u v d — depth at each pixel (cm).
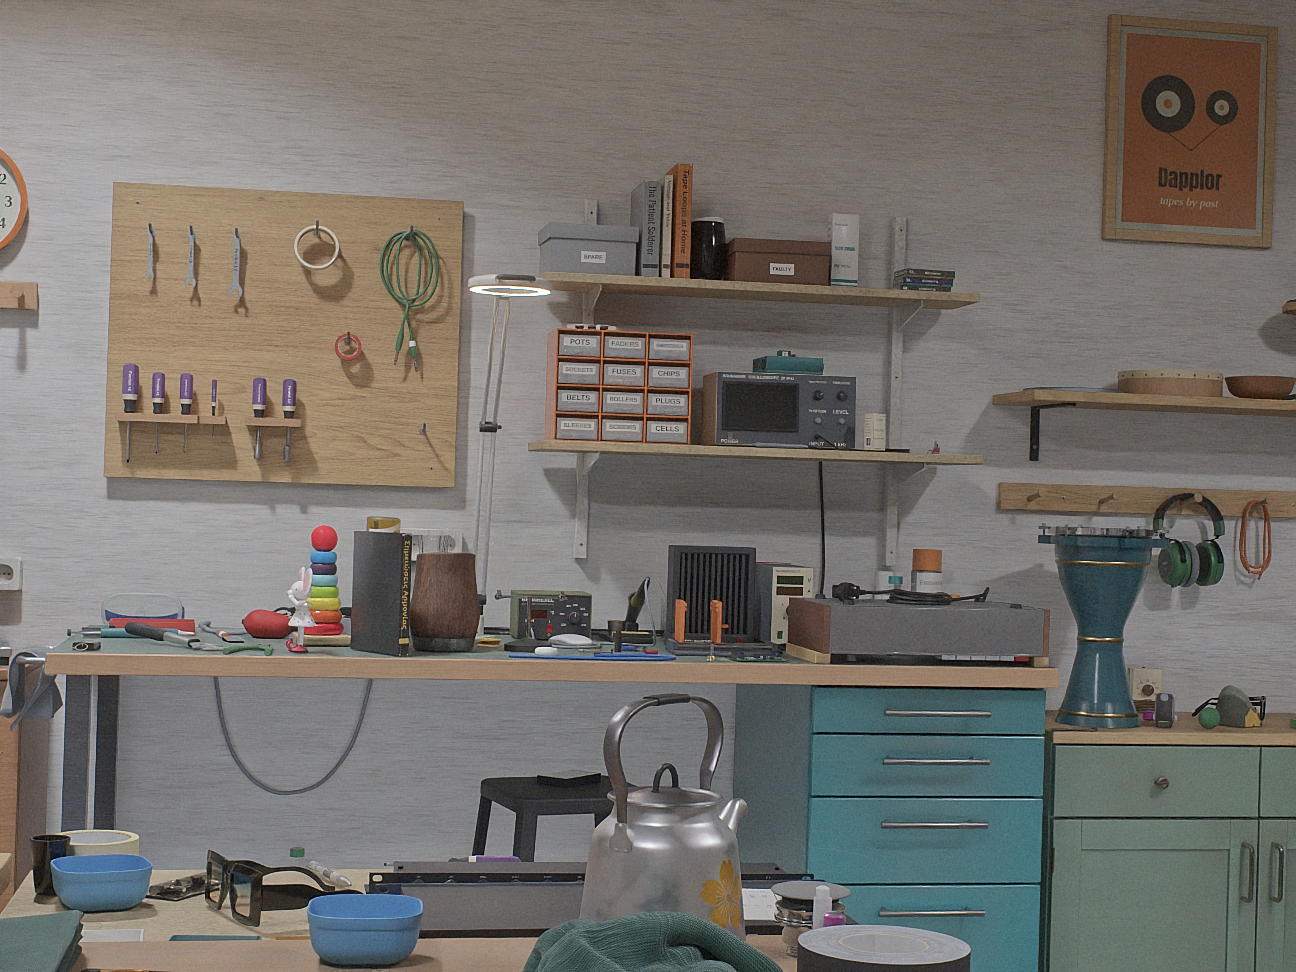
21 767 353.3
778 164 421.0
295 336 399.9
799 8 422.0
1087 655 401.9
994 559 429.3
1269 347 440.9
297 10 403.2
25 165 393.6
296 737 402.5
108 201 396.4
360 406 402.1
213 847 399.5
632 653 363.0
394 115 406.6
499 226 410.4
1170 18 434.7
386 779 405.7
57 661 326.8
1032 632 357.6
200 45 399.7
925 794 356.4
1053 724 400.8
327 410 401.0
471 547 409.0
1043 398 405.1
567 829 412.3
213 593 399.7
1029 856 359.9
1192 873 393.9
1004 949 359.0
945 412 427.4
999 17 430.0
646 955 136.8
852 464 423.7
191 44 399.4
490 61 410.2
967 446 428.3
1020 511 430.4
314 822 403.1
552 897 197.6
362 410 402.2
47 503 394.0
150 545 397.5
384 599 343.5
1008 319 430.1
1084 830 389.0
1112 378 434.3
